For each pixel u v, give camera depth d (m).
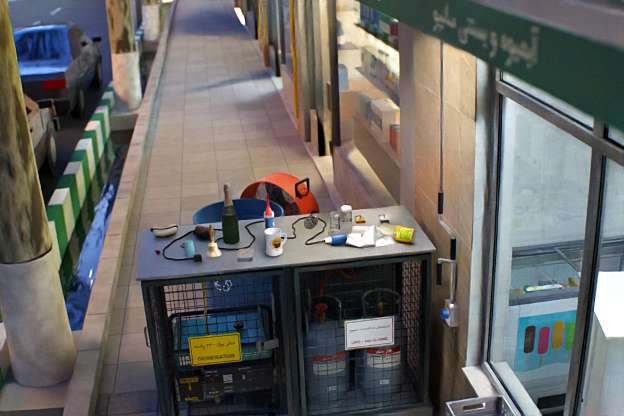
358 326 4.022
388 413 4.260
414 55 4.209
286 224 4.324
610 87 0.983
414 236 4.000
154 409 4.547
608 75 0.984
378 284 4.672
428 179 4.190
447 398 4.177
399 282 4.625
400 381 4.204
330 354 4.214
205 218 5.503
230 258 3.930
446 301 3.905
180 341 4.156
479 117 3.346
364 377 4.159
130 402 4.619
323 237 4.130
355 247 3.990
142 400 4.638
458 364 3.923
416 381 4.480
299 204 5.971
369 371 4.328
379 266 4.629
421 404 4.268
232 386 4.207
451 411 3.089
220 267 3.835
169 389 4.482
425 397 4.254
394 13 2.090
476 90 3.300
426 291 4.010
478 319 3.717
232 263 3.873
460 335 3.850
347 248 3.983
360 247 3.987
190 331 4.299
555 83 1.151
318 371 4.101
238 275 3.826
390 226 4.217
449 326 4.034
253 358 4.173
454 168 3.711
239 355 3.985
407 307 4.508
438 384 4.344
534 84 1.231
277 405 4.381
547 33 1.157
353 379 4.598
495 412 3.205
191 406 4.397
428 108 4.050
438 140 3.930
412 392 4.437
